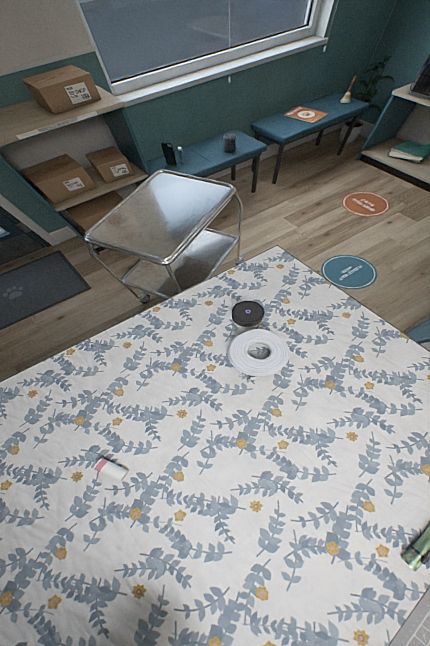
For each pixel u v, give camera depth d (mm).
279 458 554
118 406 621
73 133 1333
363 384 618
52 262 1809
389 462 541
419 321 1436
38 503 535
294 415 593
